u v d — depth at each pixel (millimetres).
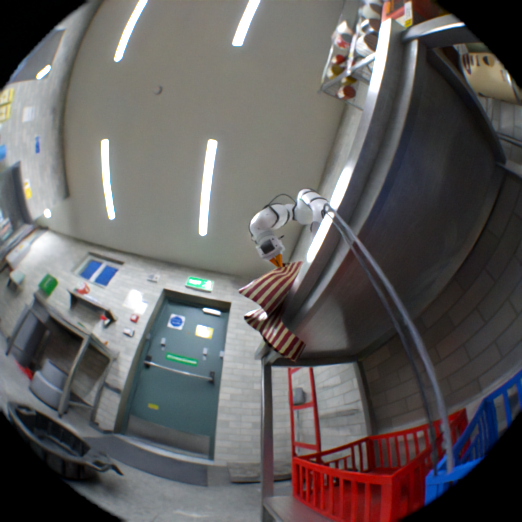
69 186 1683
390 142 190
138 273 2258
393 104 164
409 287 432
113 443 393
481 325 207
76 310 1377
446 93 107
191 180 1888
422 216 287
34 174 837
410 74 102
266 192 1996
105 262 2296
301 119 1483
